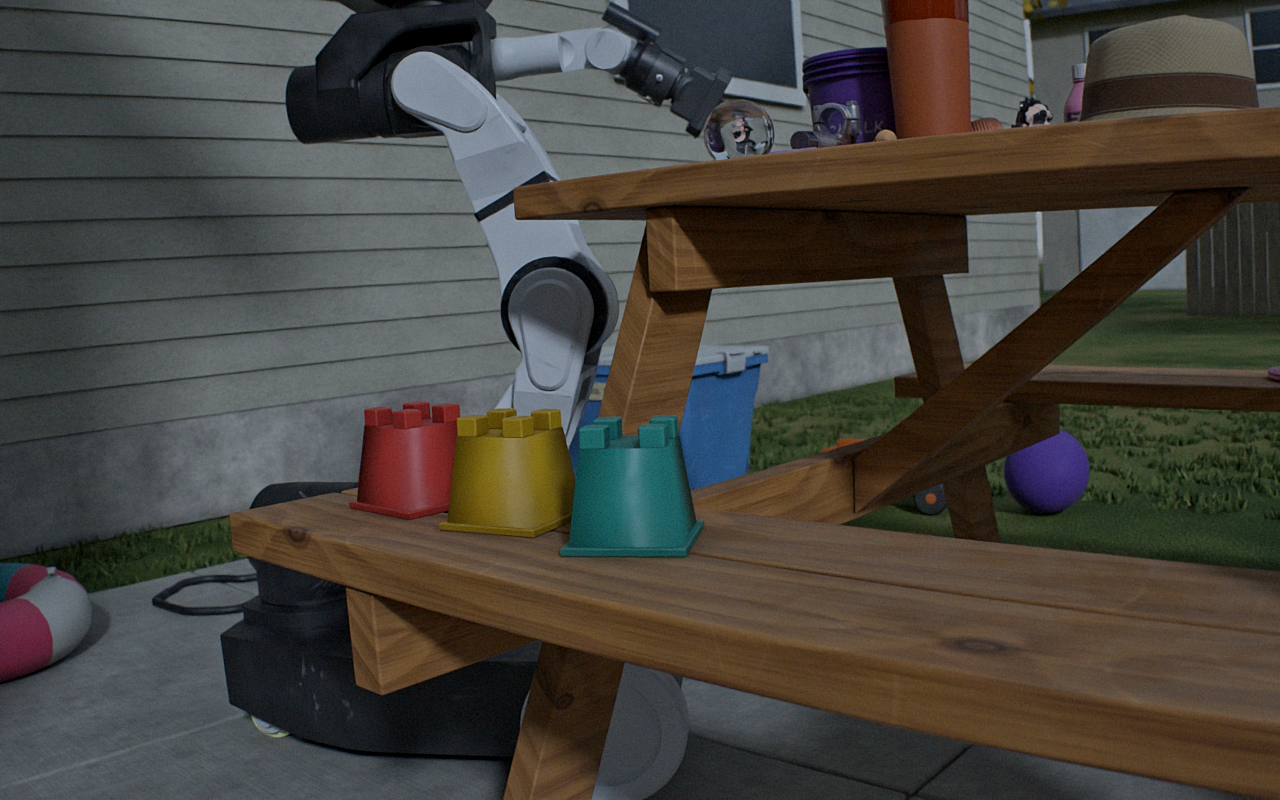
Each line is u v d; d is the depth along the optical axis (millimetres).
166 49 2950
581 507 786
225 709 1637
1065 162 817
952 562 706
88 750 1467
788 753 1413
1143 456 3317
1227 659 486
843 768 1354
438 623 900
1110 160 792
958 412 1272
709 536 822
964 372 1262
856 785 1303
